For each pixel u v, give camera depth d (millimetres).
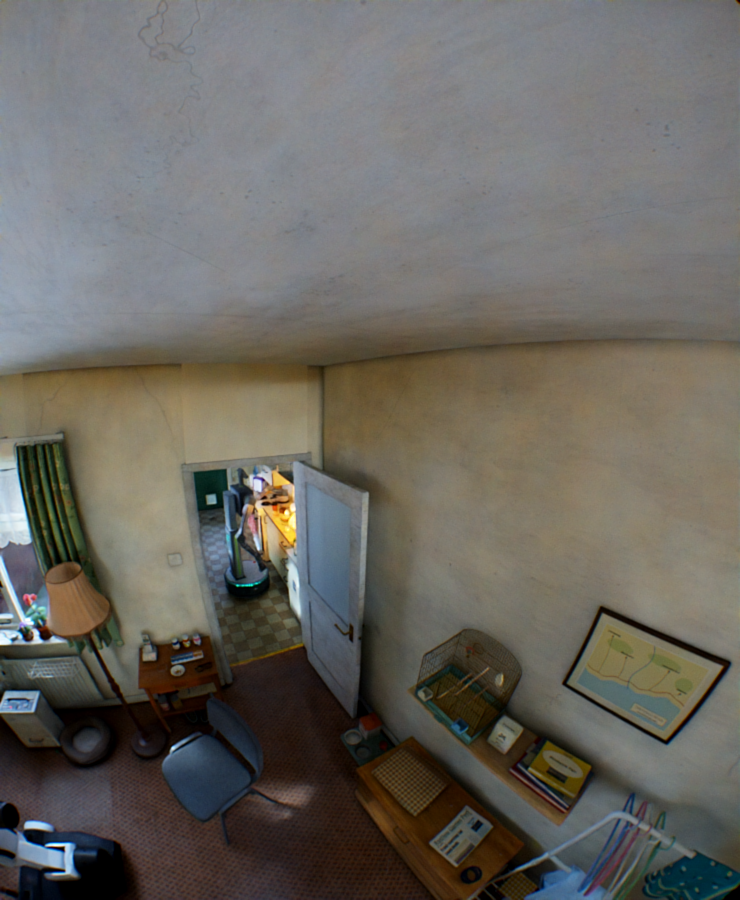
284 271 421
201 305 565
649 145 85
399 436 1485
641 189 128
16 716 862
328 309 651
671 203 124
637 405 580
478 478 1086
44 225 175
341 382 1949
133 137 118
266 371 1965
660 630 480
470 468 1118
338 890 580
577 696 658
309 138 153
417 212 251
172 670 1566
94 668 1523
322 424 2237
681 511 478
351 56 84
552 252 282
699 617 391
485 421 1042
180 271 378
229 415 1887
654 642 482
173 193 196
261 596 3472
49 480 1249
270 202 236
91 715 1341
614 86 59
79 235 216
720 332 326
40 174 112
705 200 98
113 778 986
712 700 284
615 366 622
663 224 153
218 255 343
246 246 327
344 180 206
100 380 1441
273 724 1770
